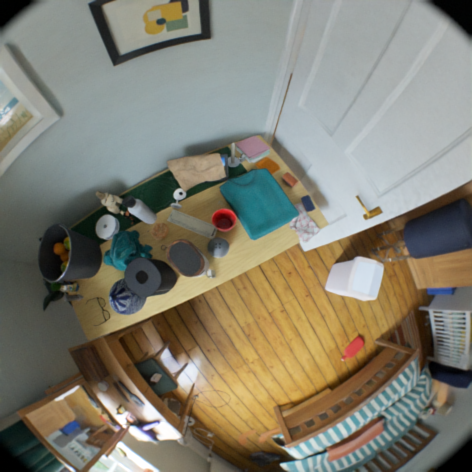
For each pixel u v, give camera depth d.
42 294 0.869
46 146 0.394
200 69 0.475
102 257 0.836
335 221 1.031
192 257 0.663
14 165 0.325
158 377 0.916
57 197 0.650
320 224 0.899
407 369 0.778
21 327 0.522
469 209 0.501
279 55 0.490
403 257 1.309
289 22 0.296
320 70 0.486
